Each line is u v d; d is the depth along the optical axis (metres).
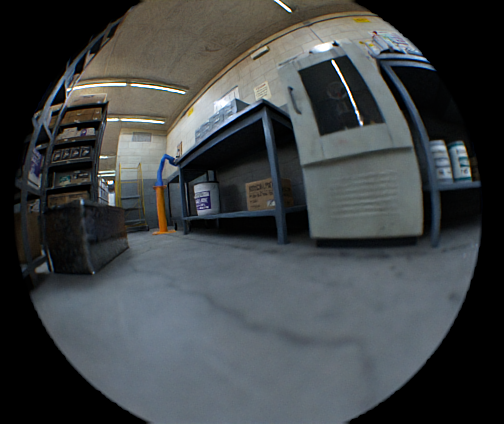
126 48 0.761
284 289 0.395
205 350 0.188
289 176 1.459
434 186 0.271
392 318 0.148
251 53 1.459
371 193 0.506
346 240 0.625
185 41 1.153
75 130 1.017
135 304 0.311
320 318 0.241
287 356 0.164
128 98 1.958
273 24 0.987
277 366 0.146
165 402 0.055
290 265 0.567
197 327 0.255
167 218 3.823
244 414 0.057
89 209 0.513
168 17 0.546
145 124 3.146
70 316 0.126
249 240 1.145
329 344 0.165
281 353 0.173
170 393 0.077
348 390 0.057
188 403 0.066
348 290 0.309
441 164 0.251
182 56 1.464
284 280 0.450
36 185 0.216
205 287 0.451
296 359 0.153
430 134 0.457
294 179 1.426
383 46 0.252
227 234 1.550
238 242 1.116
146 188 3.453
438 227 0.262
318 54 0.491
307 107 0.627
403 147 0.360
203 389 0.100
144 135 3.345
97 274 0.465
